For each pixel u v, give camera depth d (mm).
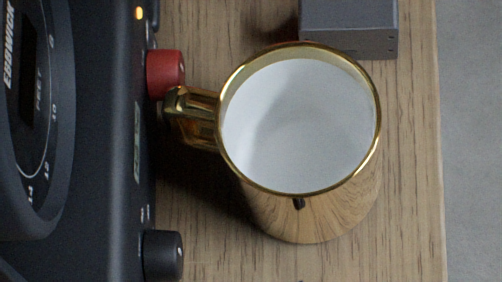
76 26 691
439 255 749
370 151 672
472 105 1683
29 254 660
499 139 1670
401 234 753
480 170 1660
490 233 1639
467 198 1652
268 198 677
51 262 658
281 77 723
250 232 757
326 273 749
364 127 749
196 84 782
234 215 760
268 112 758
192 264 754
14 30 582
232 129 723
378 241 753
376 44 759
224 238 757
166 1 796
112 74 683
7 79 568
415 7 789
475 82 1691
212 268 752
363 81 686
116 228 663
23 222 568
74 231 662
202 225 759
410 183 761
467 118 1679
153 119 754
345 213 715
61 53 661
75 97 664
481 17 1713
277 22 790
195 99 693
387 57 777
